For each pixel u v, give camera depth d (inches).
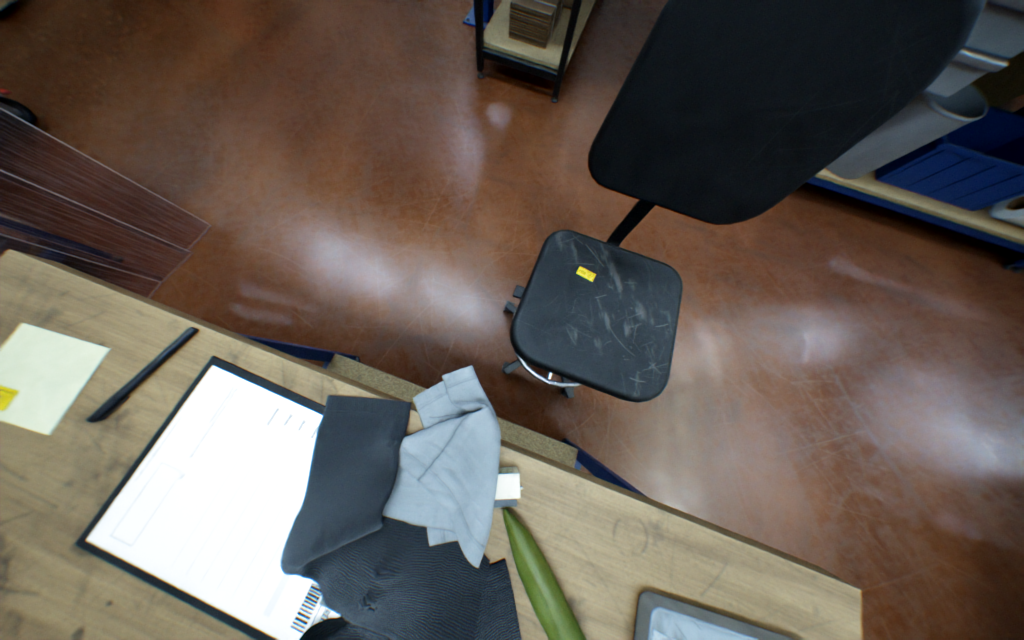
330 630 9.67
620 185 20.36
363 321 46.79
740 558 11.20
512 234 53.16
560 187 56.93
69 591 9.80
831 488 43.28
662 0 77.01
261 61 62.38
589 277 25.27
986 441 46.71
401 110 60.50
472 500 10.30
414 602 9.63
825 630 10.67
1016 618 39.67
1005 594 40.45
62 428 11.21
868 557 40.85
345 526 9.44
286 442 11.37
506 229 53.40
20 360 11.80
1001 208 51.31
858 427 46.22
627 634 10.31
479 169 57.12
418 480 11.08
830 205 59.43
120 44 61.55
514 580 10.59
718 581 10.93
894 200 52.67
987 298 54.85
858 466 44.44
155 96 57.96
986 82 52.83
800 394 47.28
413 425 11.95
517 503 11.32
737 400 46.41
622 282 25.35
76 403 11.49
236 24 65.30
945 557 41.40
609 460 42.70
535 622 10.26
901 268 55.78
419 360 45.45
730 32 11.88
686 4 11.62
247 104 58.67
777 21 11.18
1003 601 40.18
